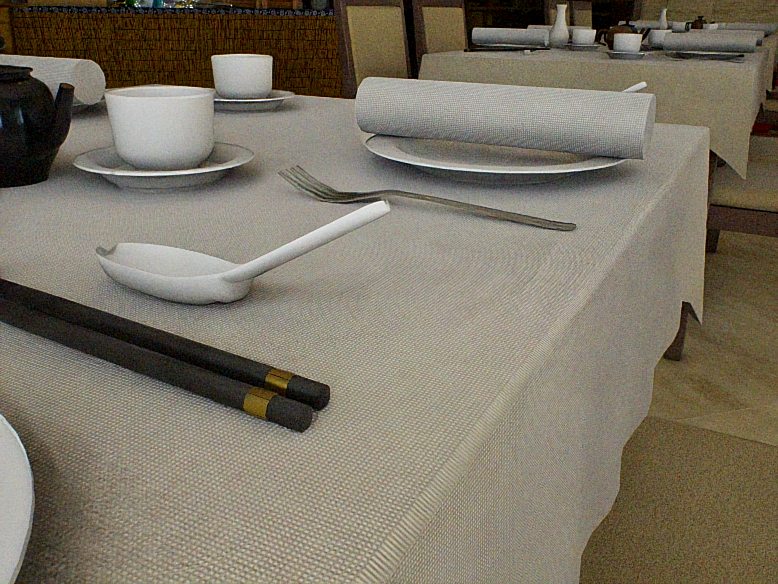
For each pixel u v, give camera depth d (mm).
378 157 601
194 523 174
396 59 2451
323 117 813
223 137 681
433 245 380
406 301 307
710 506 646
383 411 223
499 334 277
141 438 208
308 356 258
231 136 687
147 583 156
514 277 337
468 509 207
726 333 2117
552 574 329
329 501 182
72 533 170
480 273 341
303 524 174
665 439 746
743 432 1619
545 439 284
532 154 582
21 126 467
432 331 279
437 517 186
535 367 257
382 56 2361
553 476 305
